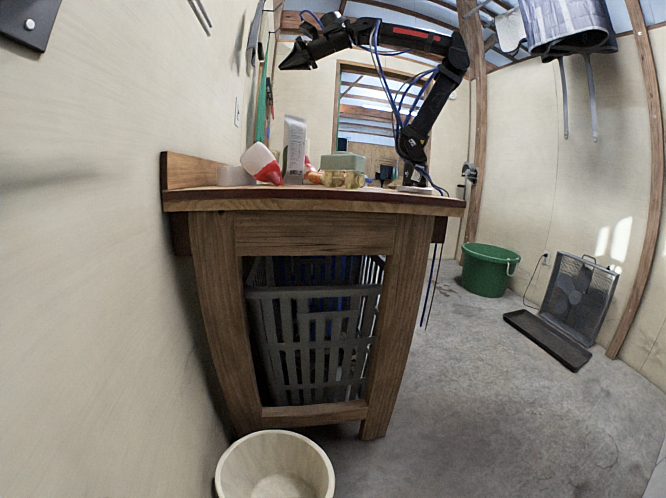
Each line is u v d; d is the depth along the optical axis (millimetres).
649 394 413
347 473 558
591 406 584
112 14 103
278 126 2024
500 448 573
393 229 476
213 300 443
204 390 501
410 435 696
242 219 413
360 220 457
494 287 1745
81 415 115
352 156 429
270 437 497
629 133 676
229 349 481
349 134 9229
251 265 649
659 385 398
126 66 179
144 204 302
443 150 2393
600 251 1063
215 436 499
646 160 596
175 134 378
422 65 2070
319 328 591
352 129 9110
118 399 190
